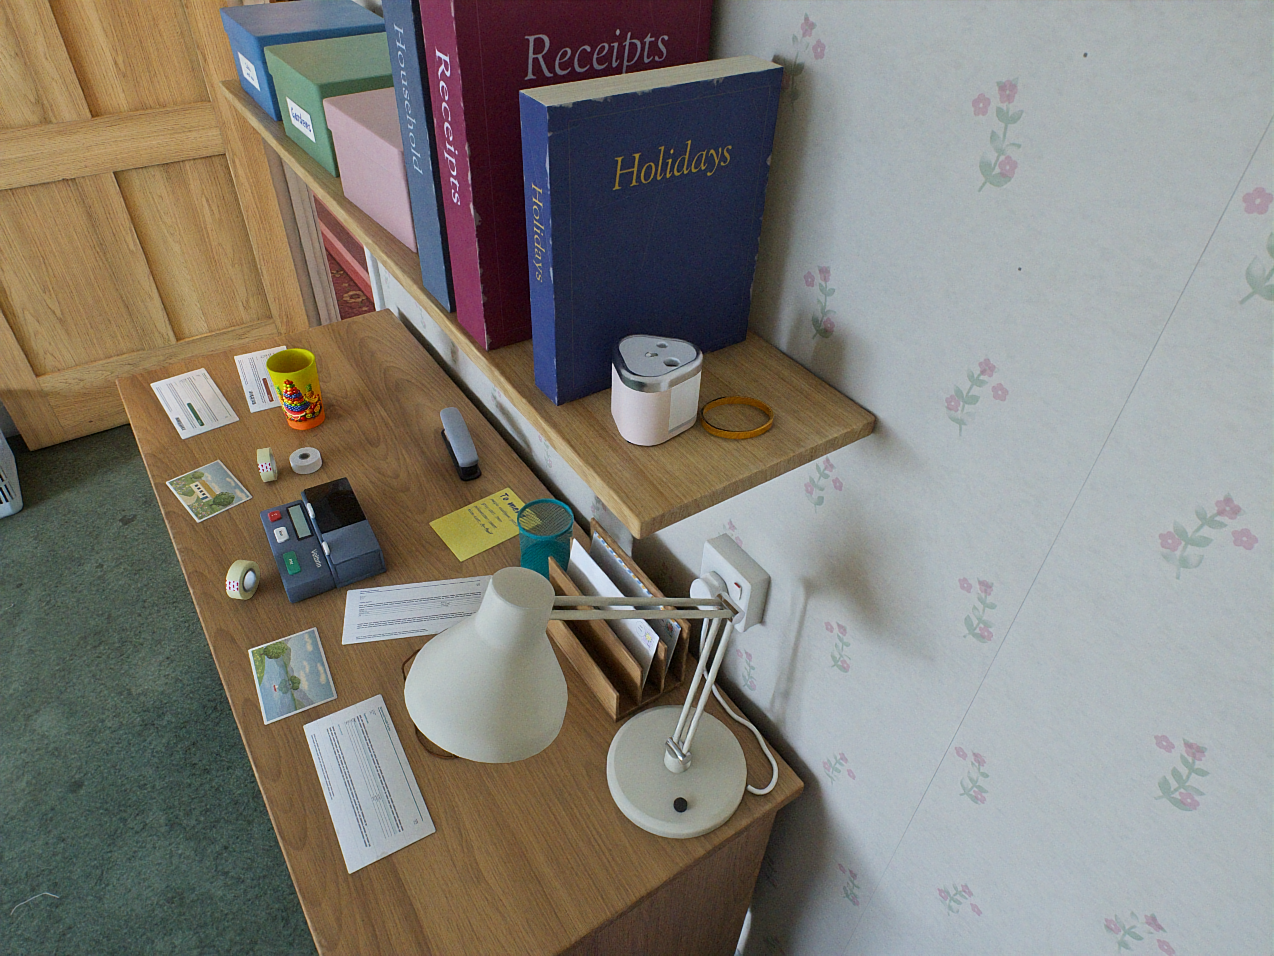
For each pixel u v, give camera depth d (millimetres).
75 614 2091
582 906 889
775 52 670
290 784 983
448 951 851
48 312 2376
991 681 712
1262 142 420
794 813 1101
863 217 653
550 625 1145
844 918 1085
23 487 2438
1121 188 484
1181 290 476
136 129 2236
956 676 746
